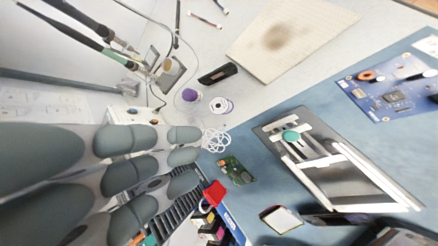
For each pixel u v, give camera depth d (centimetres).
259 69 19.7
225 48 23.4
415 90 12.1
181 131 8.2
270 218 22.3
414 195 13.1
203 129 29.8
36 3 26.8
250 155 23.4
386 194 11.9
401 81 12.5
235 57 21.7
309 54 16.0
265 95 20.5
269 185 22.1
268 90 20.1
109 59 44.7
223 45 23.6
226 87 24.5
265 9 18.0
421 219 13.1
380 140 13.9
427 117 12.0
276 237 22.8
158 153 8.3
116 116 26.4
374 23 13.1
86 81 48.7
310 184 14.7
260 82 20.7
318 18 14.9
